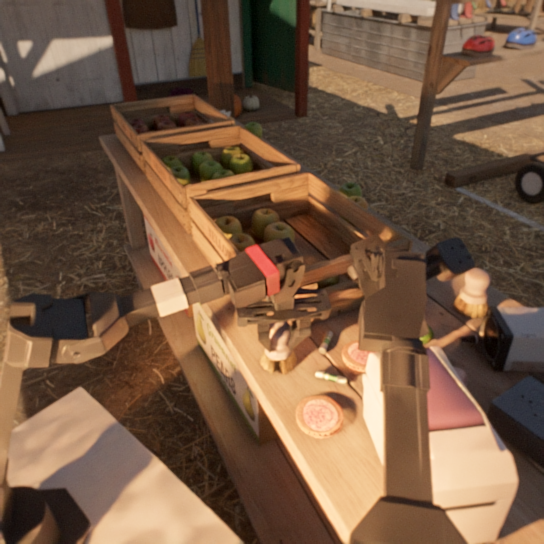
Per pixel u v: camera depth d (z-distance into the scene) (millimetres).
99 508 842
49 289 2312
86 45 4753
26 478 894
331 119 4546
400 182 3299
